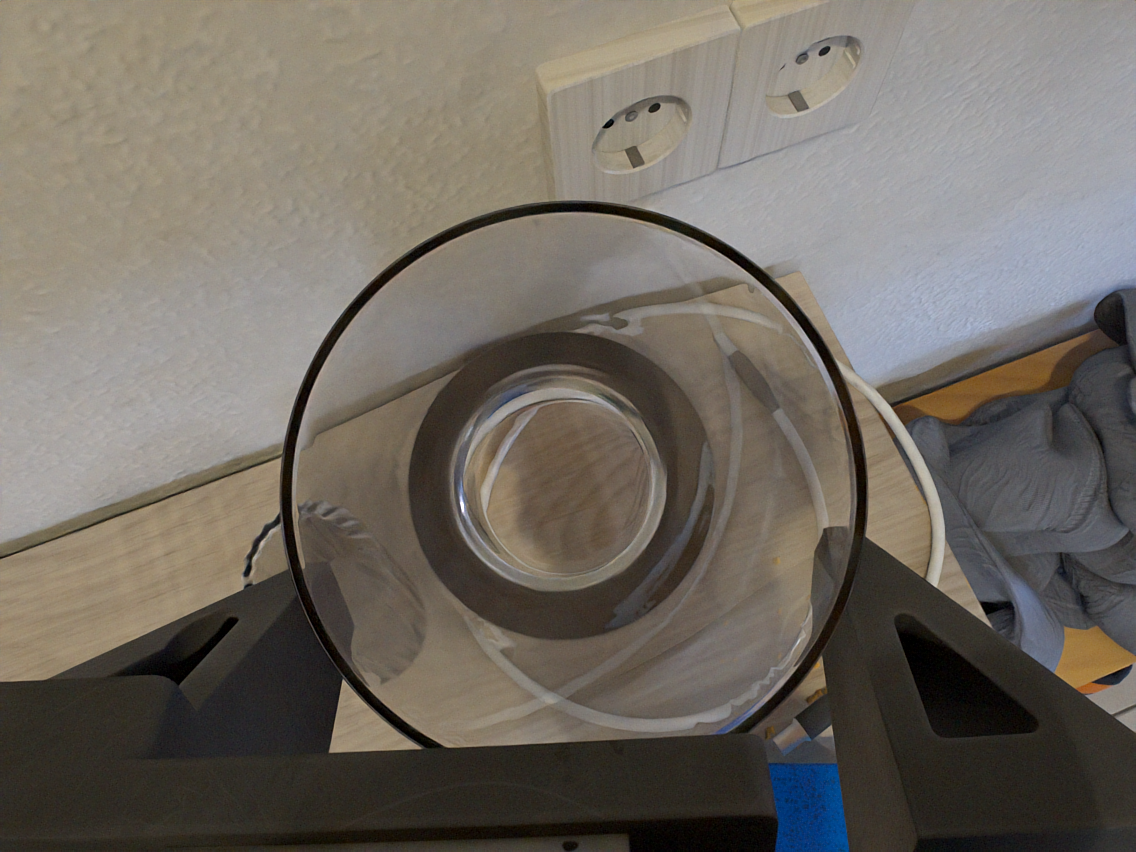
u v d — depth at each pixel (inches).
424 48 10.61
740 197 16.38
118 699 3.29
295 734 4.51
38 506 17.50
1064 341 35.49
